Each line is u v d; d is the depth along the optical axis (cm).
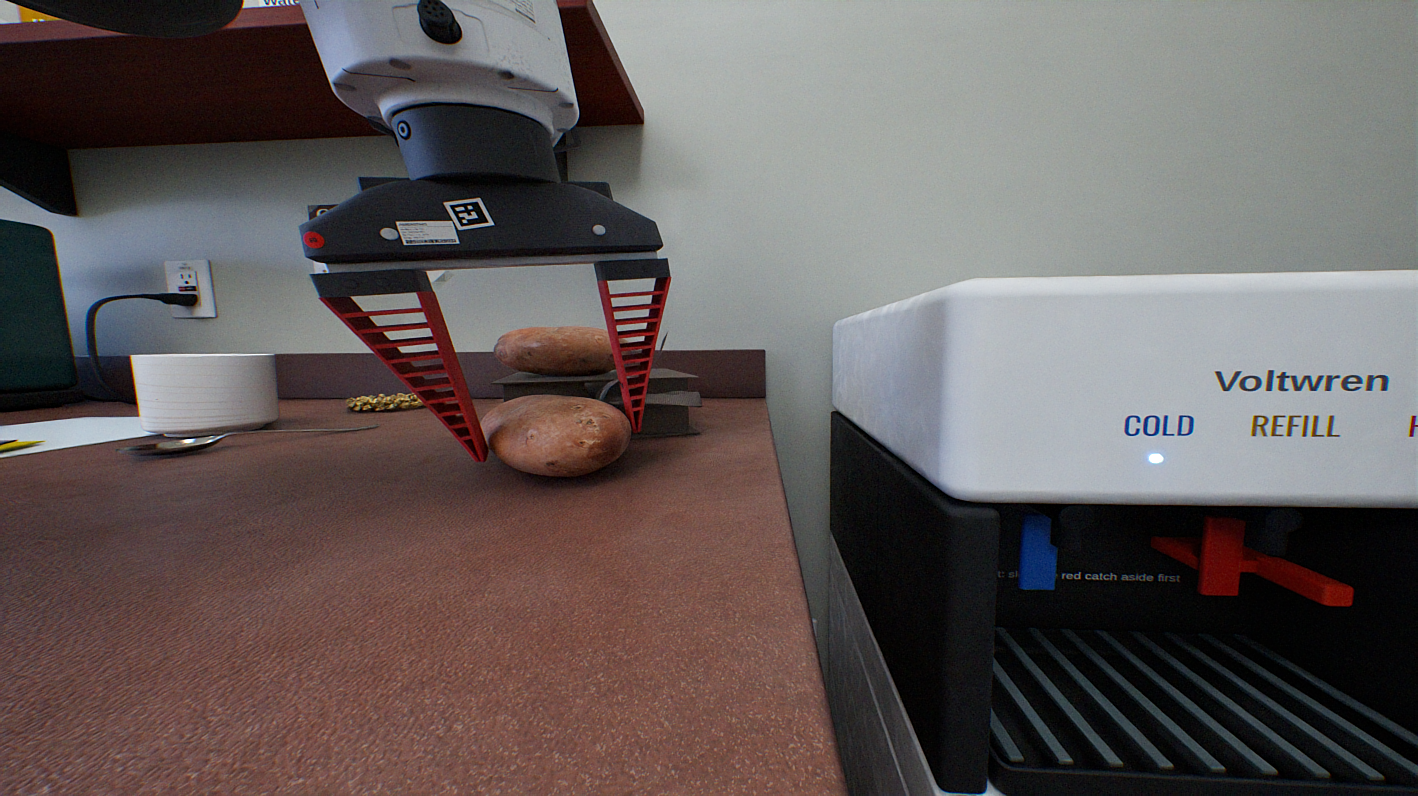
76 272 65.2
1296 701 29.5
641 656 9.7
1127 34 52.9
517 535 16.1
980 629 22.5
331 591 12.5
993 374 21.2
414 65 14.0
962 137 55.3
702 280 59.3
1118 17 52.8
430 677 9.2
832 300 58.4
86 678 9.2
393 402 52.4
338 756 7.4
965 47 54.2
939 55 54.5
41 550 15.3
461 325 62.1
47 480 23.7
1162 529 33.6
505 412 23.7
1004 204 55.8
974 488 21.9
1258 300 20.1
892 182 56.4
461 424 20.4
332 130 58.3
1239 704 29.3
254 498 20.5
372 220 16.2
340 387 62.3
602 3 56.4
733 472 24.0
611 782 6.9
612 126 57.9
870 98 55.5
